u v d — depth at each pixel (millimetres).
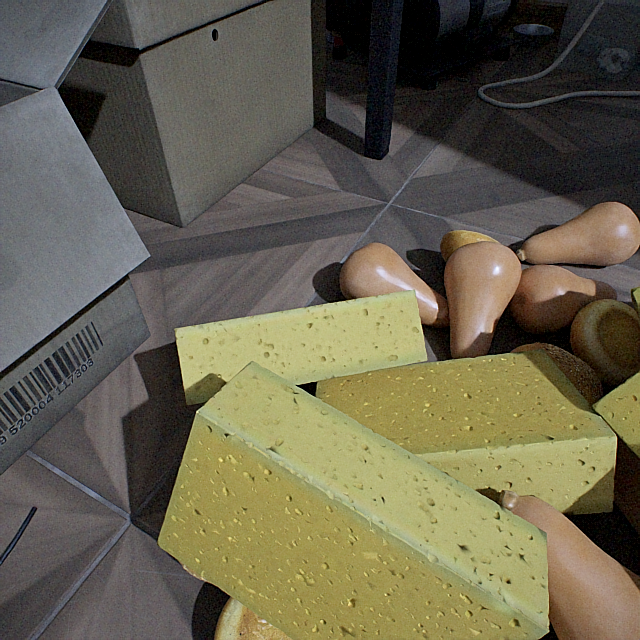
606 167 699
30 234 302
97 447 390
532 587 203
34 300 308
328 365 334
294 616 250
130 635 297
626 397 267
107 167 598
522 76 964
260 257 563
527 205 632
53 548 335
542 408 289
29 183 298
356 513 204
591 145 749
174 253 571
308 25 697
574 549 235
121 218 352
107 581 319
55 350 376
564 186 664
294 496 215
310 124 797
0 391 345
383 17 594
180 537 262
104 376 436
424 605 210
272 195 659
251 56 607
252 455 215
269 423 227
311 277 536
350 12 905
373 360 339
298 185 677
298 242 582
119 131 546
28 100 293
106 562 328
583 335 411
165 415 411
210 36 534
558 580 232
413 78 965
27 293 304
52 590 316
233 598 278
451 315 439
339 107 868
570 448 260
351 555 216
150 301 512
